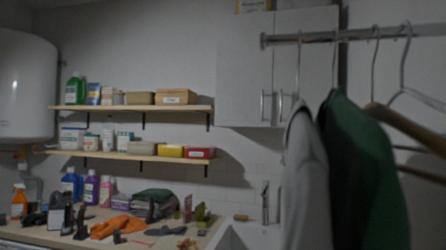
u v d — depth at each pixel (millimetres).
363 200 195
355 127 220
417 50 529
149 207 1372
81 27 1869
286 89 1163
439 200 443
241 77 1222
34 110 1591
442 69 443
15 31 1523
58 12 1933
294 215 193
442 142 197
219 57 1256
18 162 1923
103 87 1645
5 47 1488
